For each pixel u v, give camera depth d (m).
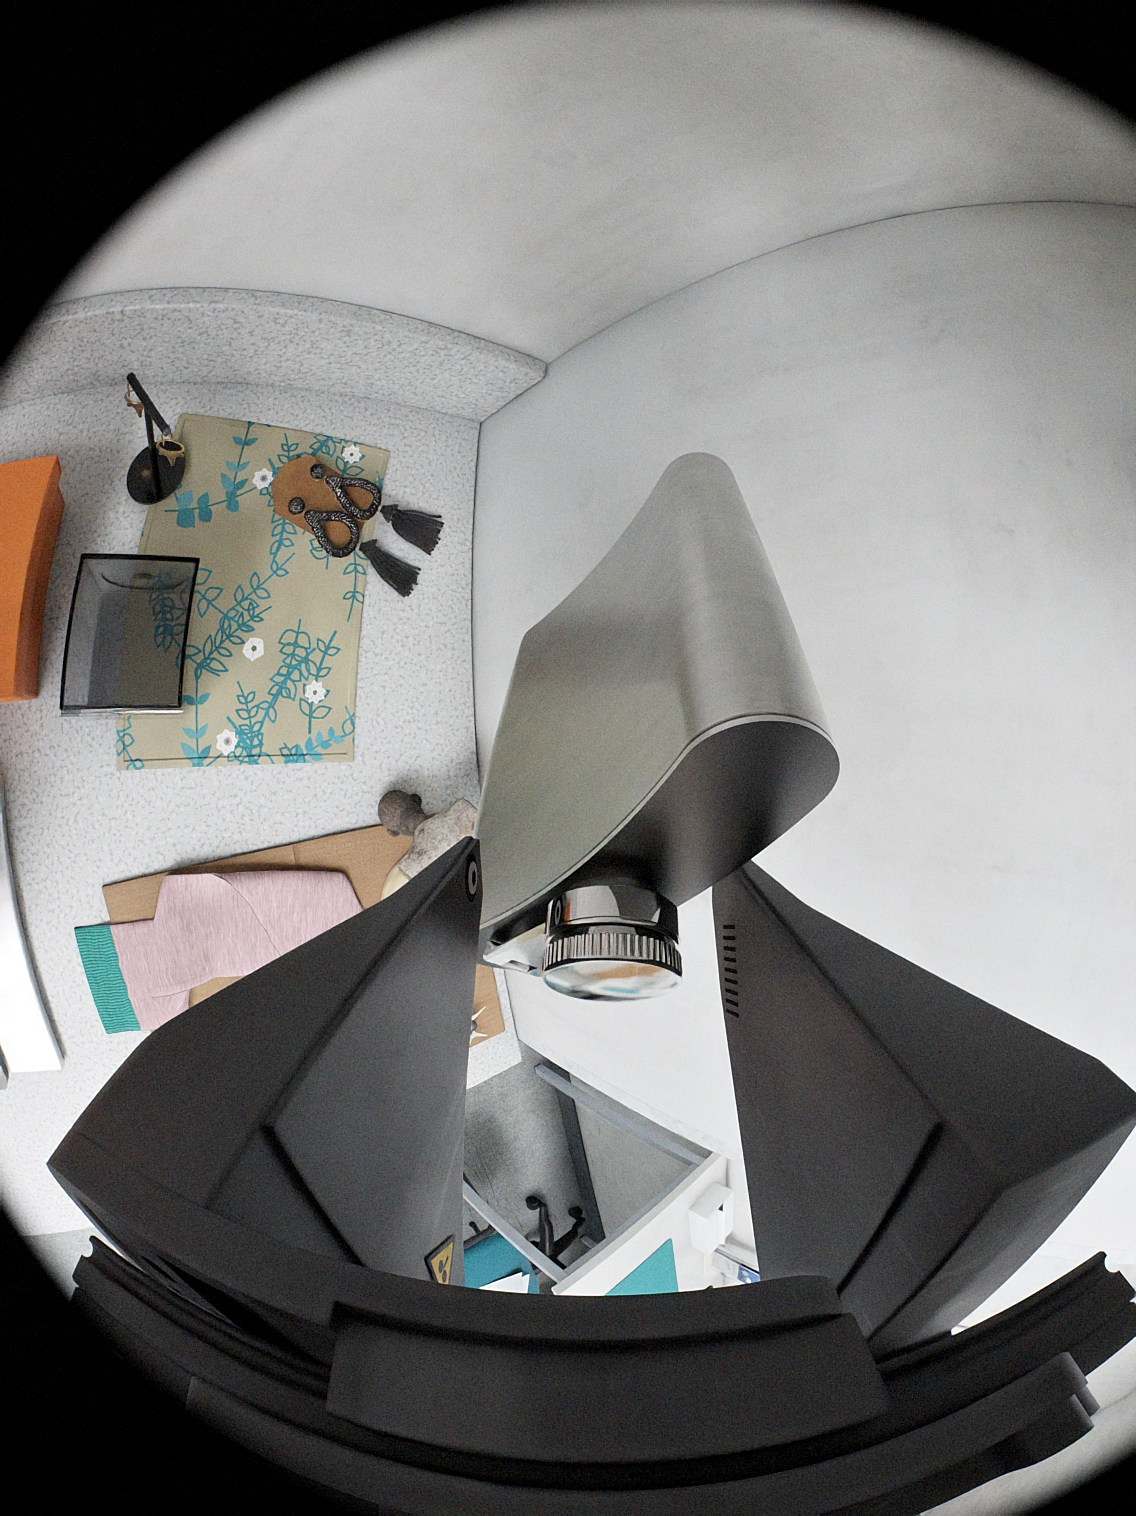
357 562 0.305
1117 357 0.112
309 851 0.298
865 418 0.191
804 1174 0.053
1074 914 0.172
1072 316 0.116
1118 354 0.111
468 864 0.083
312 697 0.294
